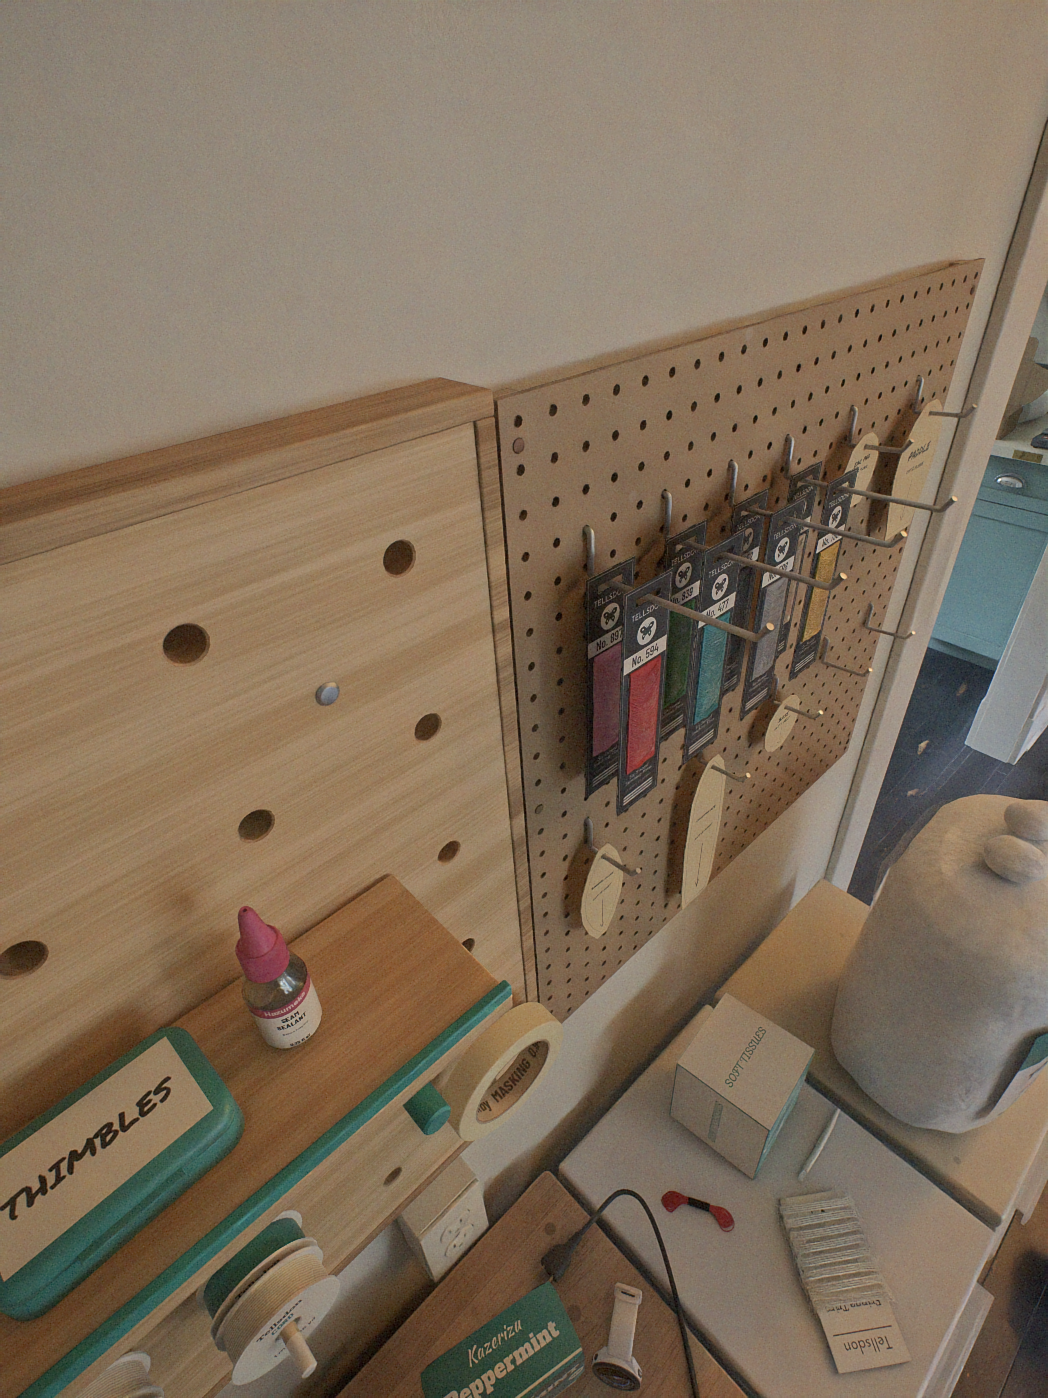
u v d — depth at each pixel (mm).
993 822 809
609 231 394
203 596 283
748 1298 767
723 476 530
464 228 336
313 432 293
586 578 469
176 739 300
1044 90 675
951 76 560
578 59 340
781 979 1057
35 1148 290
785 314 507
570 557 449
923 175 591
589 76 348
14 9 212
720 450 514
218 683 303
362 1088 332
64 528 239
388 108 292
